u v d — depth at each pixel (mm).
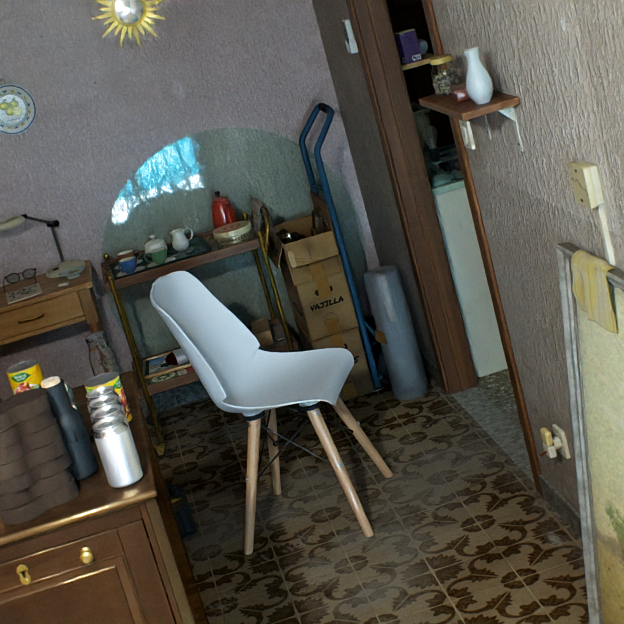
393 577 4028
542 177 3338
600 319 3045
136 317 5886
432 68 8517
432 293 5194
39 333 5398
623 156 2769
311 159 5869
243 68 5732
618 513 3199
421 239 5139
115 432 2614
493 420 4947
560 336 3594
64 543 2610
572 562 3845
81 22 5575
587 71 2825
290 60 5759
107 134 5693
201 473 5182
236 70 5729
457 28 3683
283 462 5079
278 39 5731
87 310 5408
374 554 4196
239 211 5863
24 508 2601
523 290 3817
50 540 2599
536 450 4221
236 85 5742
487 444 4762
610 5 2602
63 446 2644
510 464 4560
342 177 5910
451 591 3864
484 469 4575
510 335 4112
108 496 2623
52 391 2695
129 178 5749
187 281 4563
